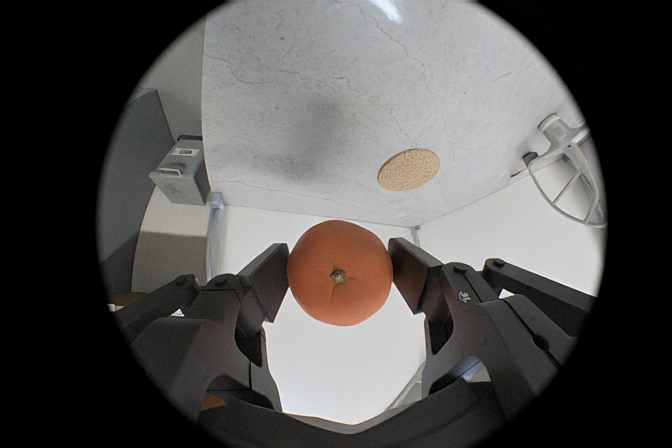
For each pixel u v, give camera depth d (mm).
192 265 335
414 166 162
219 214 136
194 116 231
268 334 136
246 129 72
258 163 116
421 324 422
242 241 168
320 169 154
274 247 58
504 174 184
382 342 269
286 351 138
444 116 85
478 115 69
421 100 72
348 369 180
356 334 237
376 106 83
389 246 72
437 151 140
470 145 119
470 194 299
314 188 190
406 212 364
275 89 51
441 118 88
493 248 305
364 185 206
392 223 450
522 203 208
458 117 81
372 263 52
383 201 273
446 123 93
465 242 402
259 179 140
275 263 51
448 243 458
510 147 96
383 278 52
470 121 81
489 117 65
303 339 168
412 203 307
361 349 225
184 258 307
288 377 109
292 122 85
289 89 55
